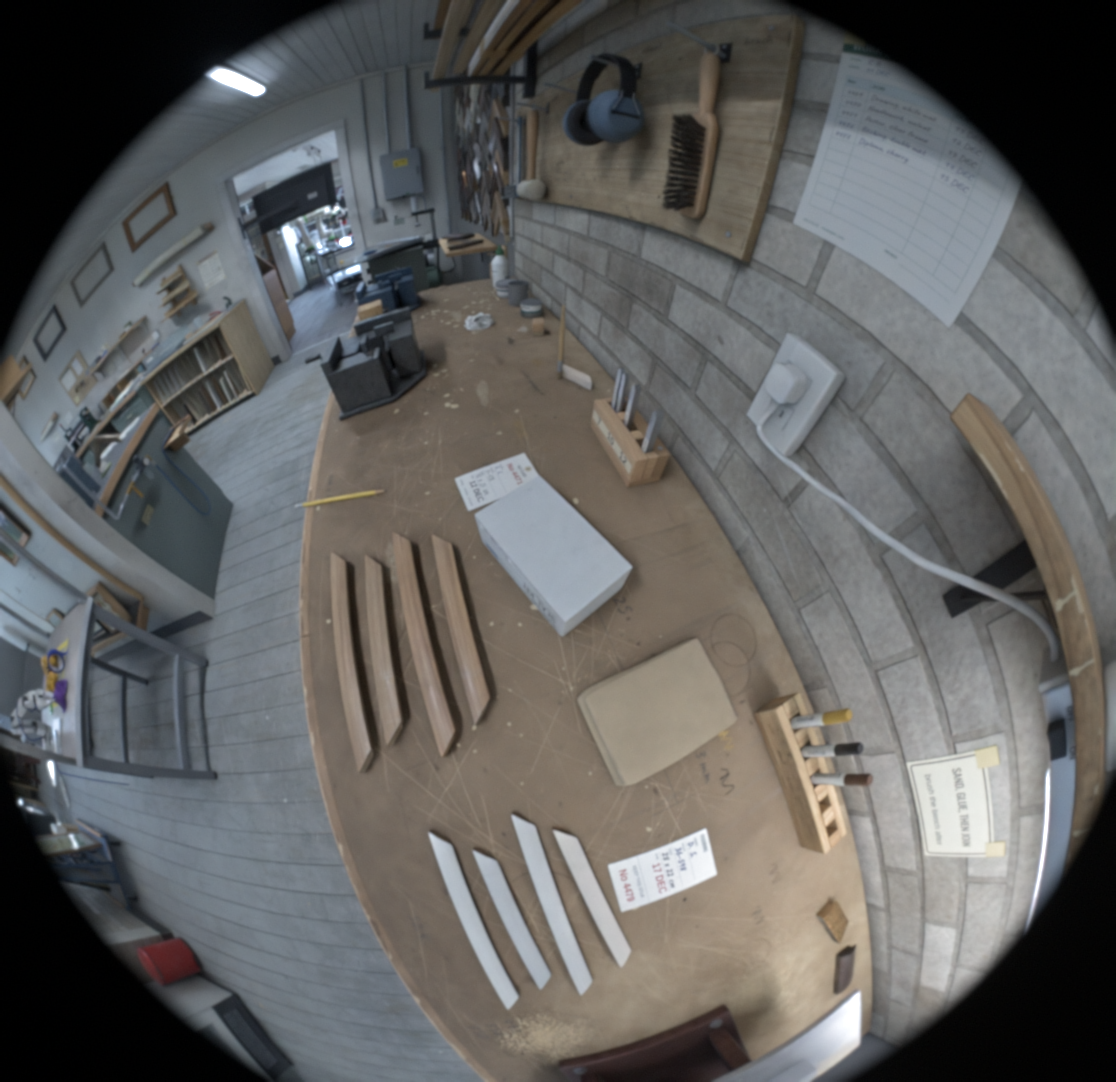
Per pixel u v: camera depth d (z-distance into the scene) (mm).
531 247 801
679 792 302
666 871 254
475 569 424
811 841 232
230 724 916
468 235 1290
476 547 439
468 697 333
